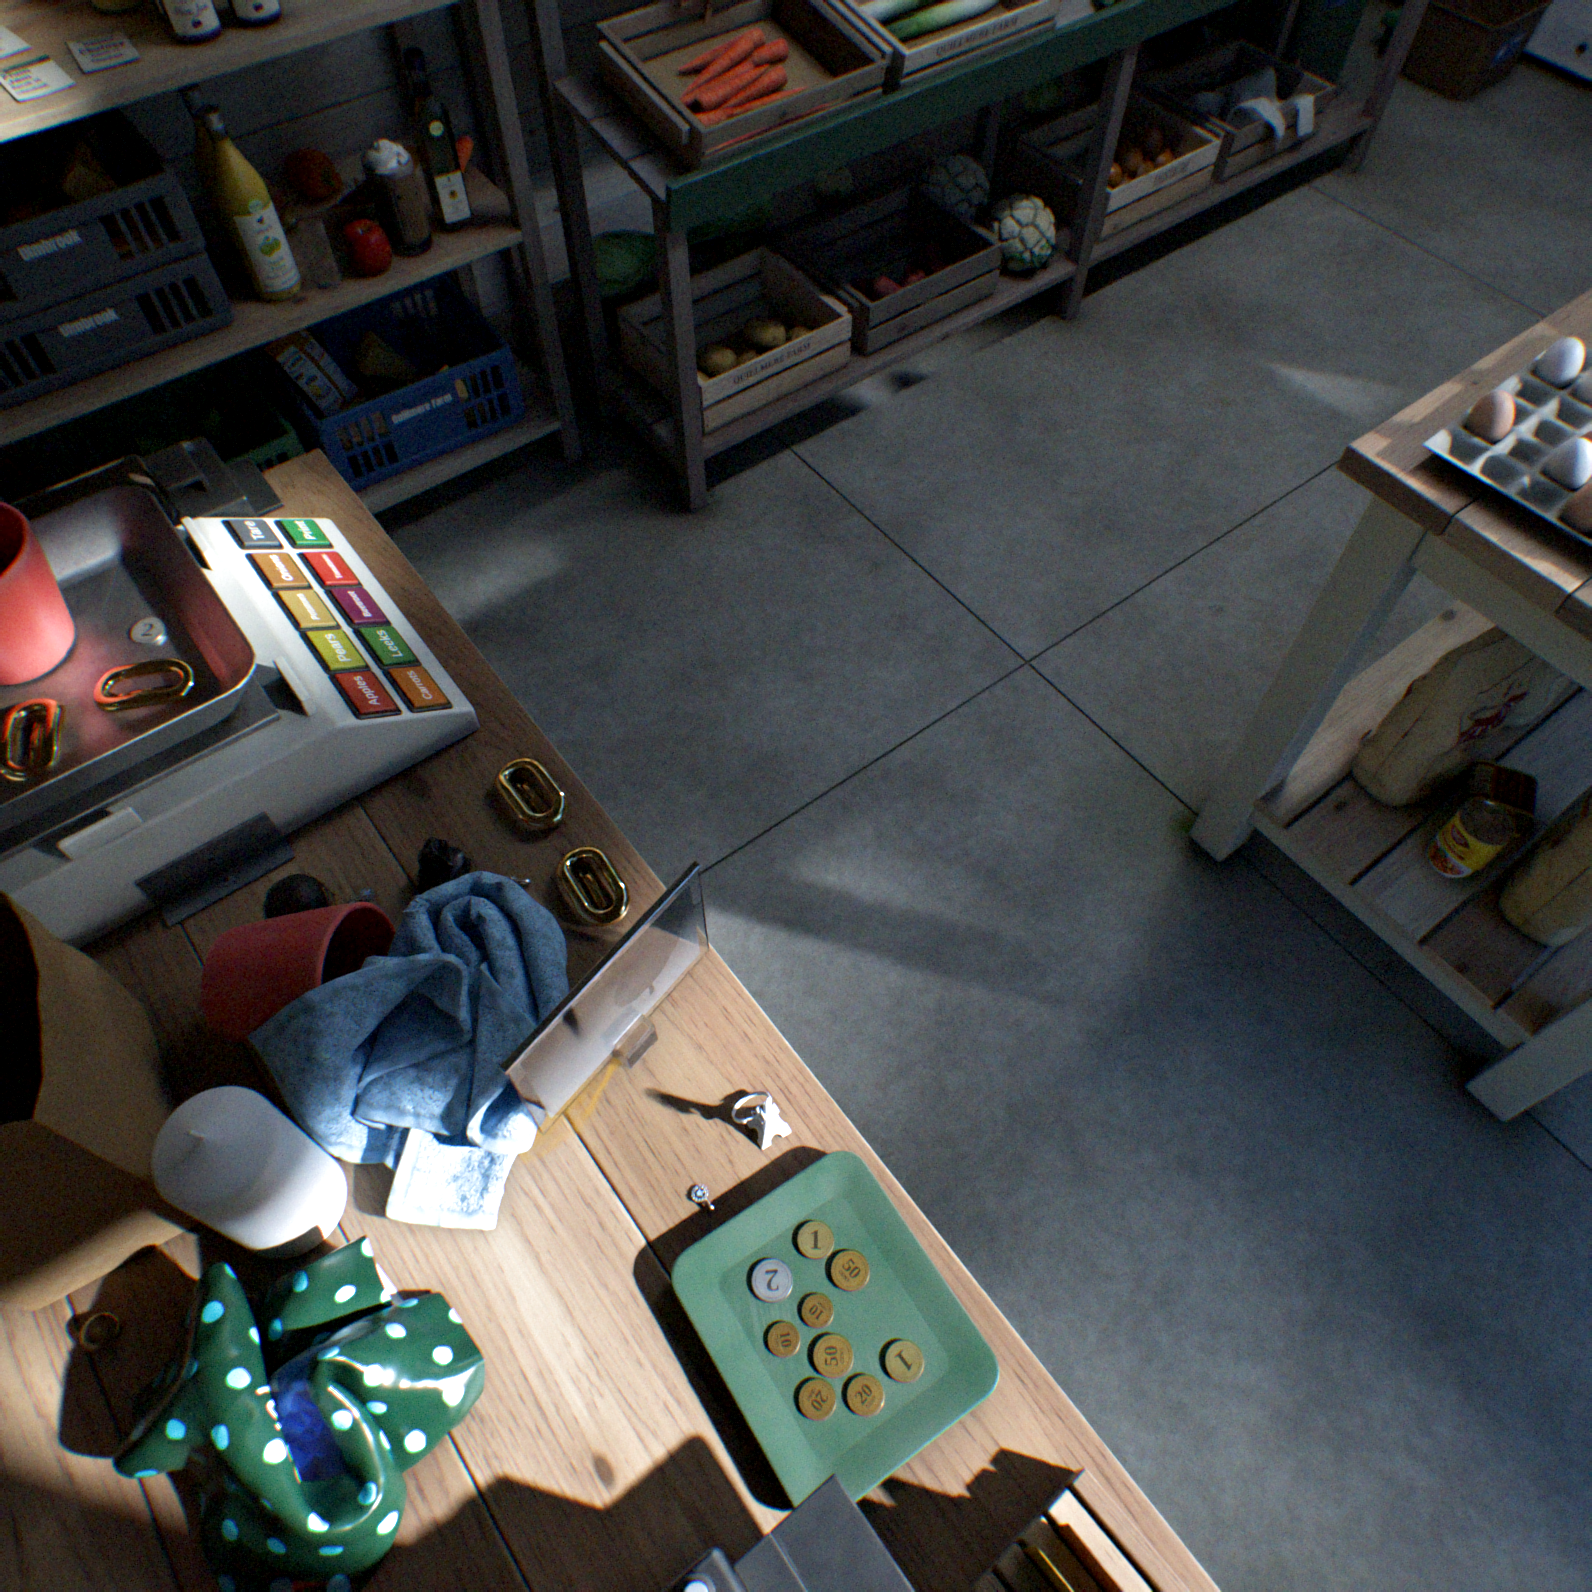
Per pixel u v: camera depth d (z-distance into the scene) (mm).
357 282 1939
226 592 932
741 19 2016
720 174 1832
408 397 2160
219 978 755
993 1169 1659
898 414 2556
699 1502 667
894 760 2048
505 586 2265
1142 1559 632
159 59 1574
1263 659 2183
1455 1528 1426
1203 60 2923
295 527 1017
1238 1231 1616
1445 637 1959
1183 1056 1754
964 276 2456
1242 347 2698
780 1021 1778
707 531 2353
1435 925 1664
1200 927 1874
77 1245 686
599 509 2384
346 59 2057
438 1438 669
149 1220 711
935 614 2236
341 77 2072
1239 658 2184
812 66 2002
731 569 2296
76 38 1603
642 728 2080
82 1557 649
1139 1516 665
